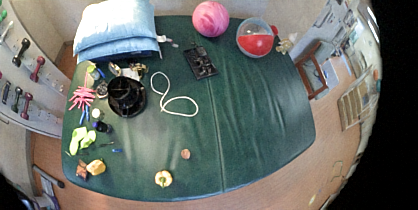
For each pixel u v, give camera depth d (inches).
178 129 26.35
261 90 31.82
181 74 33.73
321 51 30.48
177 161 22.37
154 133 25.58
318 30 29.41
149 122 26.84
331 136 31.71
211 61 35.48
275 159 20.79
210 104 29.58
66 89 38.24
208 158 22.75
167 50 37.90
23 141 22.39
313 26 27.89
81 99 27.34
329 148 27.26
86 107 26.47
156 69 34.26
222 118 27.74
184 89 31.57
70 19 49.46
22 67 17.05
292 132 24.22
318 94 32.36
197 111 28.65
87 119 25.03
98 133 24.18
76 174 16.23
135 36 27.80
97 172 16.55
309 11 27.30
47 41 45.56
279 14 45.36
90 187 15.92
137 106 28.42
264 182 29.67
